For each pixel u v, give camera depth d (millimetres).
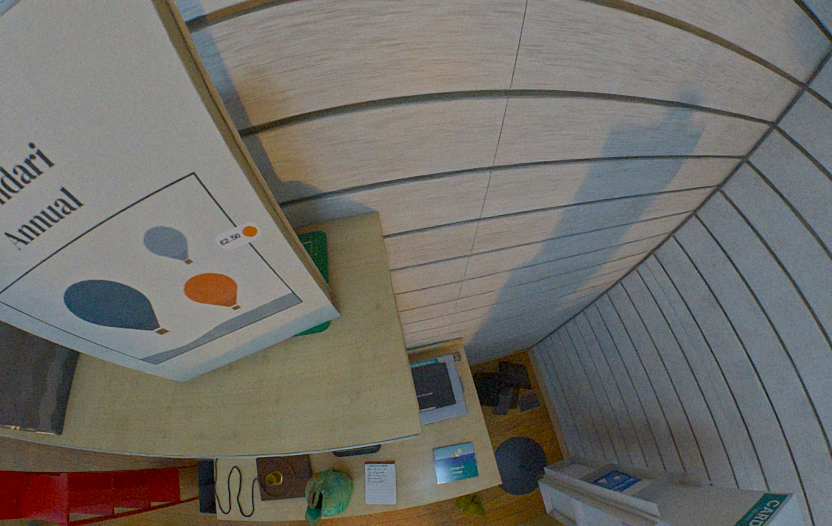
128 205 85
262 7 139
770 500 196
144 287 120
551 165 331
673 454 630
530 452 1423
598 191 398
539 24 176
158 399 207
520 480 1332
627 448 863
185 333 168
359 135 244
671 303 663
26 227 59
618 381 930
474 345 1197
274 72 174
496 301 737
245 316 189
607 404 1002
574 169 343
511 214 415
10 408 117
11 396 122
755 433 370
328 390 222
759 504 206
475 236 437
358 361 237
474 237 439
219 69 158
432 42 182
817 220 248
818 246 252
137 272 111
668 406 674
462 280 578
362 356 239
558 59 205
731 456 424
